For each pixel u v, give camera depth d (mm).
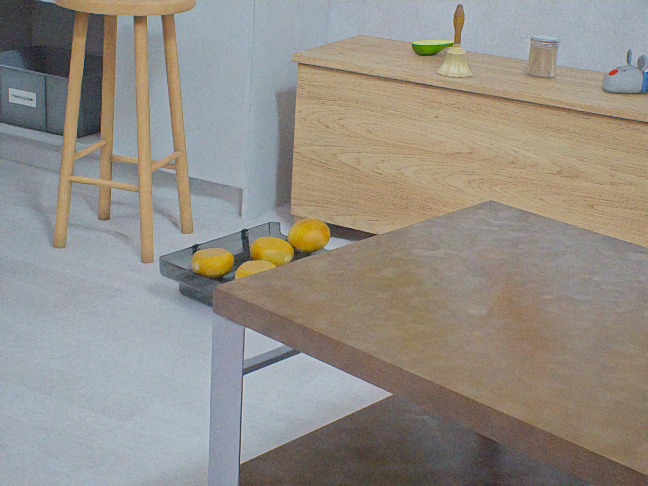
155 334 2507
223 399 1620
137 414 2182
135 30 2751
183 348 2451
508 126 2767
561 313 1565
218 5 3044
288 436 2138
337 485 1681
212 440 1655
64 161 2878
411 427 1850
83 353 2404
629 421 1295
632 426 1285
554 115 2706
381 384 1414
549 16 3050
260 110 3143
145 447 2074
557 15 3039
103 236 3036
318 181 3055
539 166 2755
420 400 1377
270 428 2161
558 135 2714
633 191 2663
